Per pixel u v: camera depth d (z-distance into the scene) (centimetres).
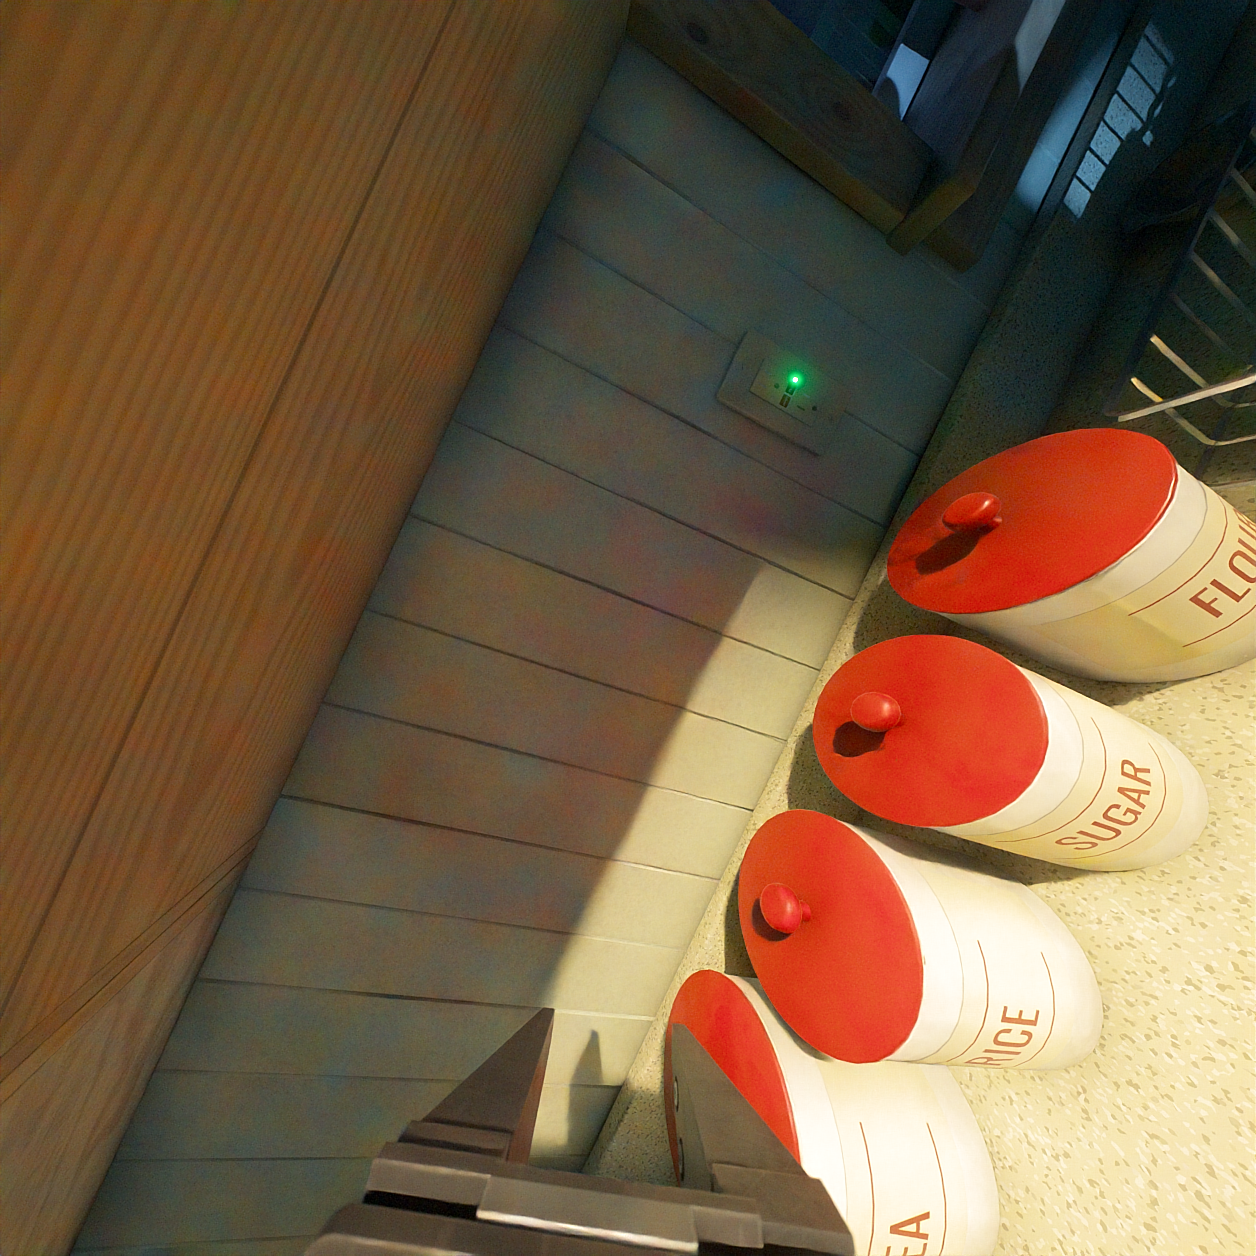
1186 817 19.8
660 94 27.8
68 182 6.6
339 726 28.1
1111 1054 20.1
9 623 8.5
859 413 34.4
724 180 29.5
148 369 8.9
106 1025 19.3
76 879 13.5
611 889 34.6
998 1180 21.6
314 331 12.8
